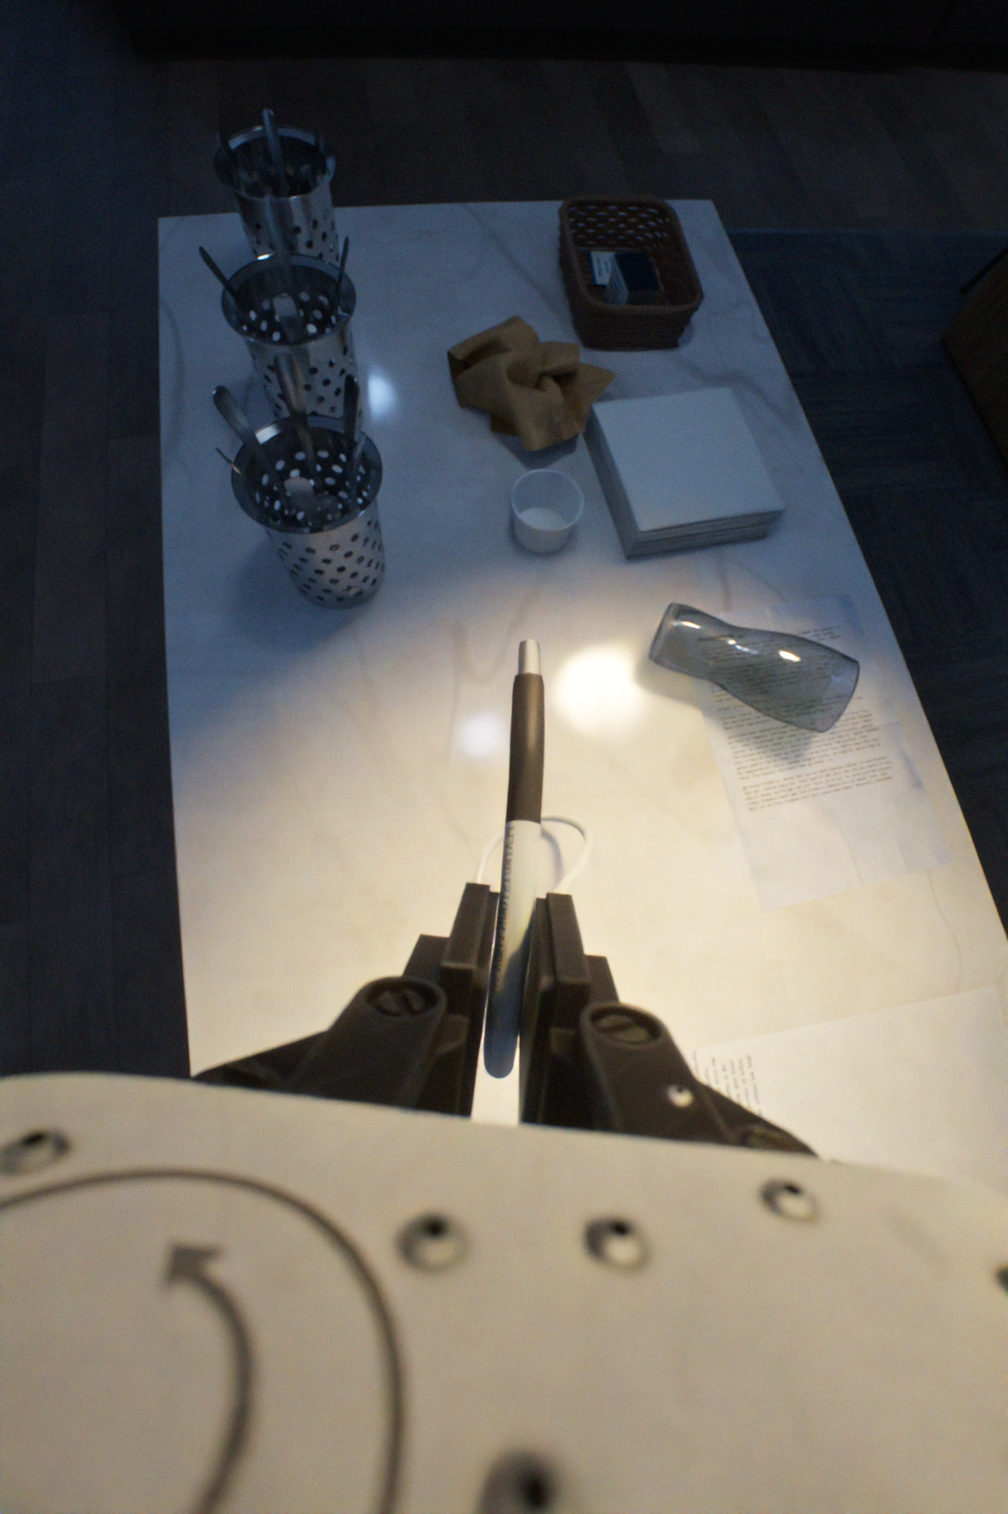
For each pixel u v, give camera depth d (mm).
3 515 1482
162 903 1273
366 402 634
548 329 688
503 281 703
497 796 531
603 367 680
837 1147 478
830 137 2276
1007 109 2487
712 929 517
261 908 486
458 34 2162
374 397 637
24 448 1540
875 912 535
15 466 1523
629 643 584
